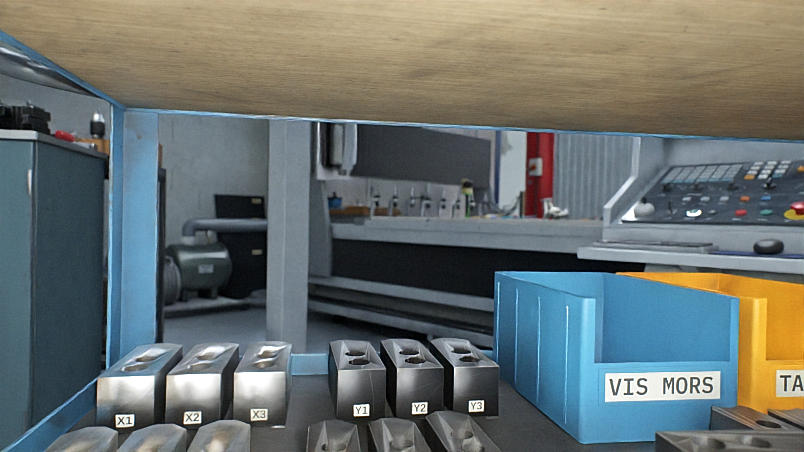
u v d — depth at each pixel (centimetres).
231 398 57.7
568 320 51.8
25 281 141.1
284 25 35.7
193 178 521.7
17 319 141.0
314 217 423.8
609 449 48.6
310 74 47.8
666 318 61.7
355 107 61.8
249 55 42.6
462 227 330.5
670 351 61.0
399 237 367.7
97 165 183.7
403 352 60.8
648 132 75.2
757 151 191.9
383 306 396.4
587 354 49.3
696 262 142.6
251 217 557.6
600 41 37.7
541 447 48.6
